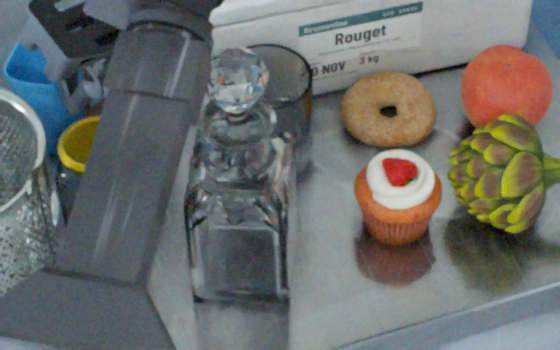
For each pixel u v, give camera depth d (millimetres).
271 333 1123
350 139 1269
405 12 1258
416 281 1156
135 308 620
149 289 1156
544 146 1258
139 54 683
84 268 637
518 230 1160
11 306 627
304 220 1204
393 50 1289
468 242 1183
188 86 672
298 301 1144
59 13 778
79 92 847
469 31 1300
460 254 1175
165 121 668
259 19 1218
